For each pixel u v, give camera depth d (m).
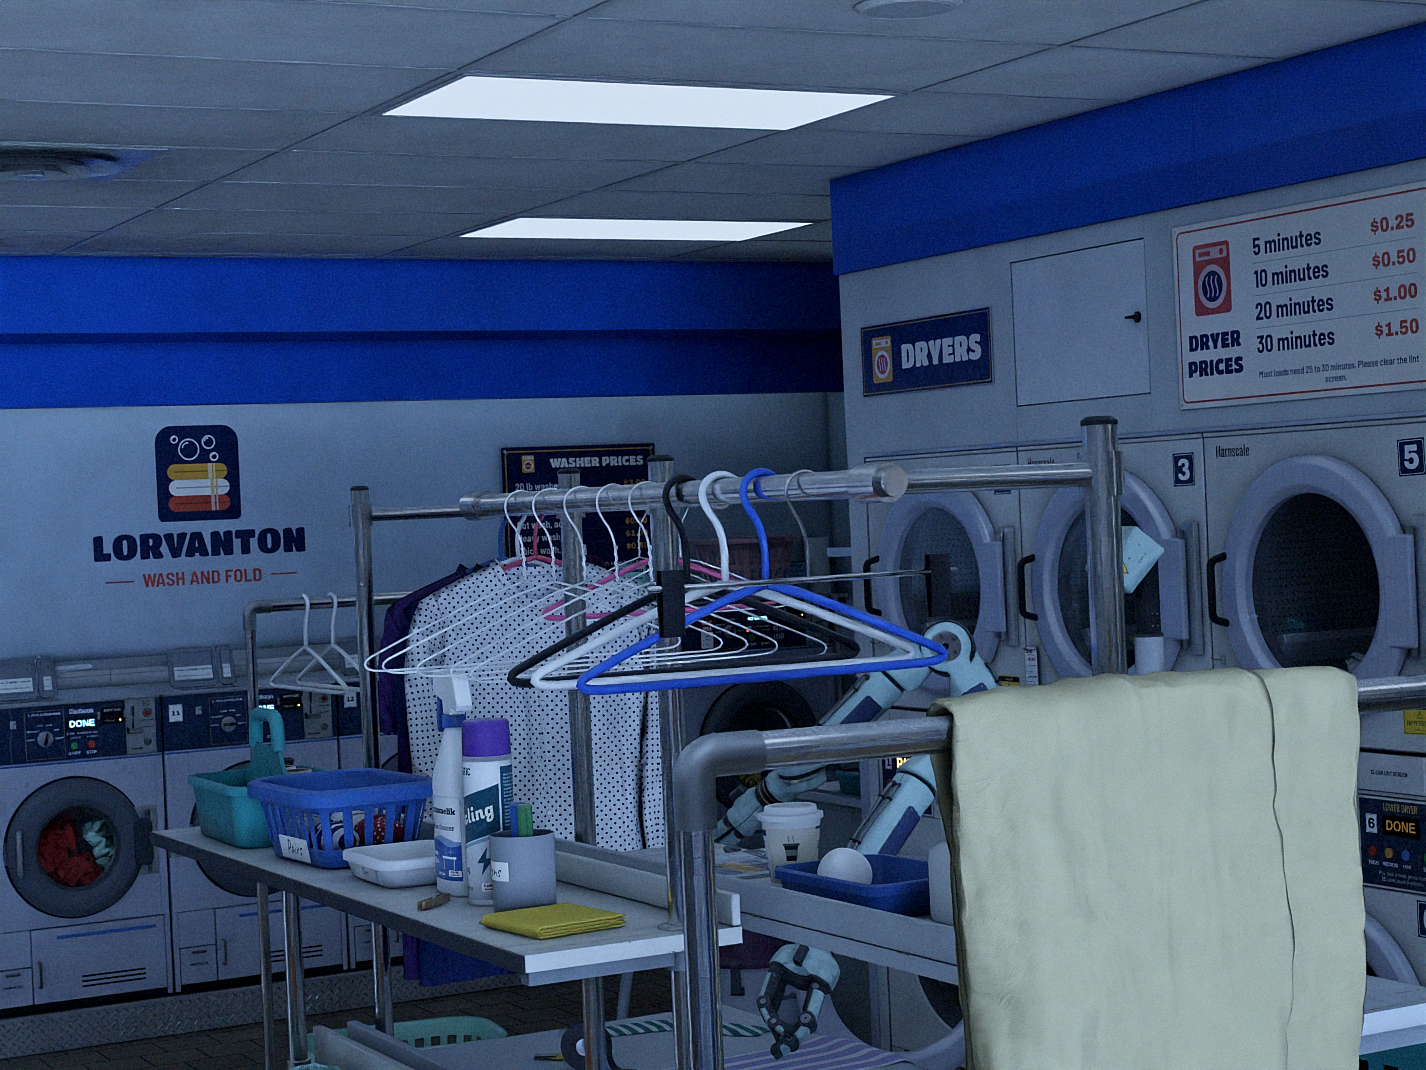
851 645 2.542
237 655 10.403
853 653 2.543
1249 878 1.696
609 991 9.596
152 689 9.426
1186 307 6.332
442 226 8.587
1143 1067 1.655
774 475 2.281
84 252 8.866
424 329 9.598
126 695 9.143
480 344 10.218
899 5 5.049
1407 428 5.675
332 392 9.912
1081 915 1.628
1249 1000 1.689
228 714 9.271
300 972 4.296
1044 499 6.913
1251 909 1.691
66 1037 8.950
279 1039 8.976
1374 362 5.751
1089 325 6.702
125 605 10.667
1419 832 5.694
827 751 1.585
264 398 9.778
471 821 3.247
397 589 11.256
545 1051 4.390
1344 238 5.820
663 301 10.092
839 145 7.072
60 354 9.402
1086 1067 1.620
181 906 9.178
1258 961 1.692
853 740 1.593
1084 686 1.663
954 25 5.352
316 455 11.082
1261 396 6.098
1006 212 6.991
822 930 2.923
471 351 10.198
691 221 8.722
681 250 9.739
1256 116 6.059
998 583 7.056
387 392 10.022
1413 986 2.463
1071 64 5.906
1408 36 5.602
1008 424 7.048
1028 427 6.964
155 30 5.021
